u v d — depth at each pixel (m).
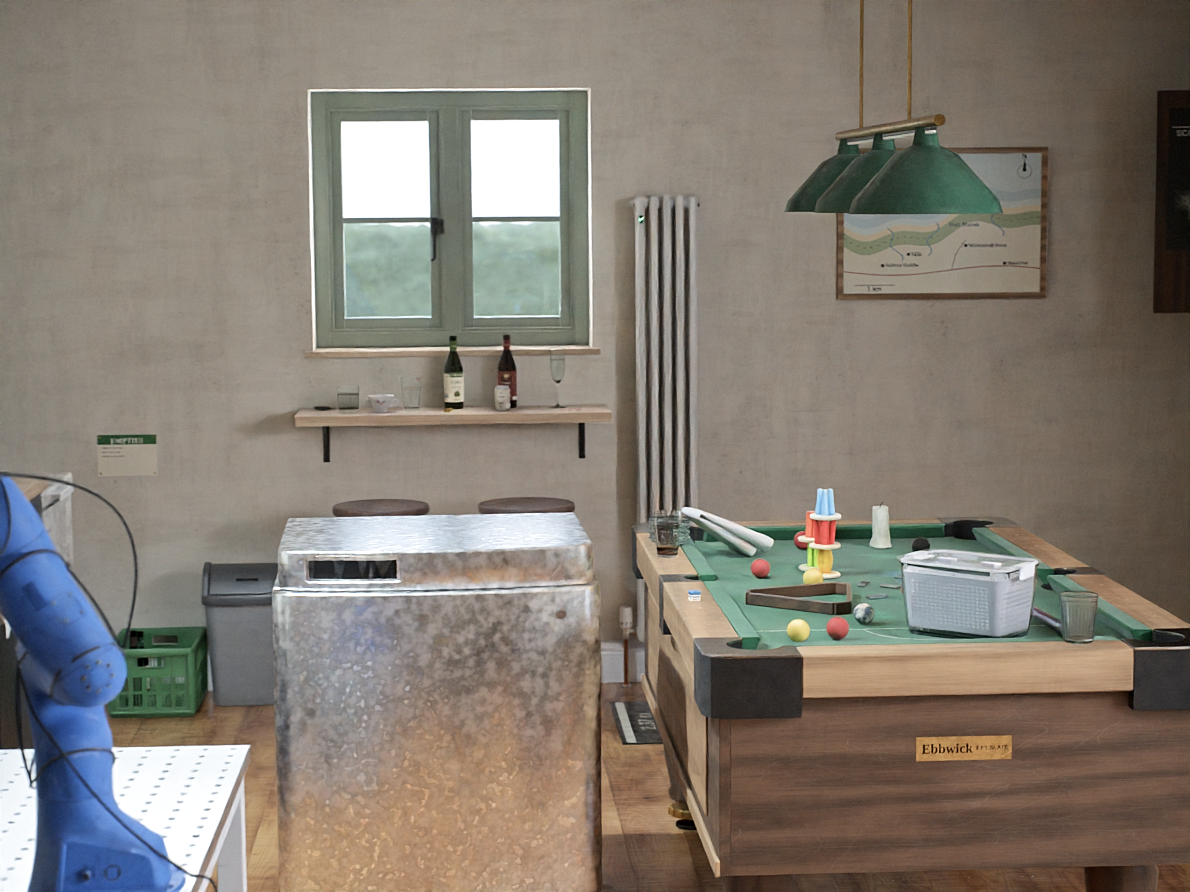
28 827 3.507
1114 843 4.617
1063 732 4.585
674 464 8.020
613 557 8.044
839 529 6.249
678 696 5.322
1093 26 7.936
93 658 3.054
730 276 7.958
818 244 7.964
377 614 4.964
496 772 5.026
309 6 7.768
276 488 7.945
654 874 5.774
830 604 5.140
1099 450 8.107
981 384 8.054
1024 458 8.094
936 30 7.905
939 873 5.763
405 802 5.013
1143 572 8.167
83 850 3.130
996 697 4.568
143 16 7.738
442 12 7.797
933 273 7.990
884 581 5.584
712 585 5.318
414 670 4.980
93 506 7.914
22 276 7.811
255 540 7.961
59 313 7.833
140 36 7.745
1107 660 4.537
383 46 7.798
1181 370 8.092
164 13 7.741
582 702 5.053
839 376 8.021
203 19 7.751
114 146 7.781
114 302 7.840
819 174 5.764
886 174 4.812
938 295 7.987
